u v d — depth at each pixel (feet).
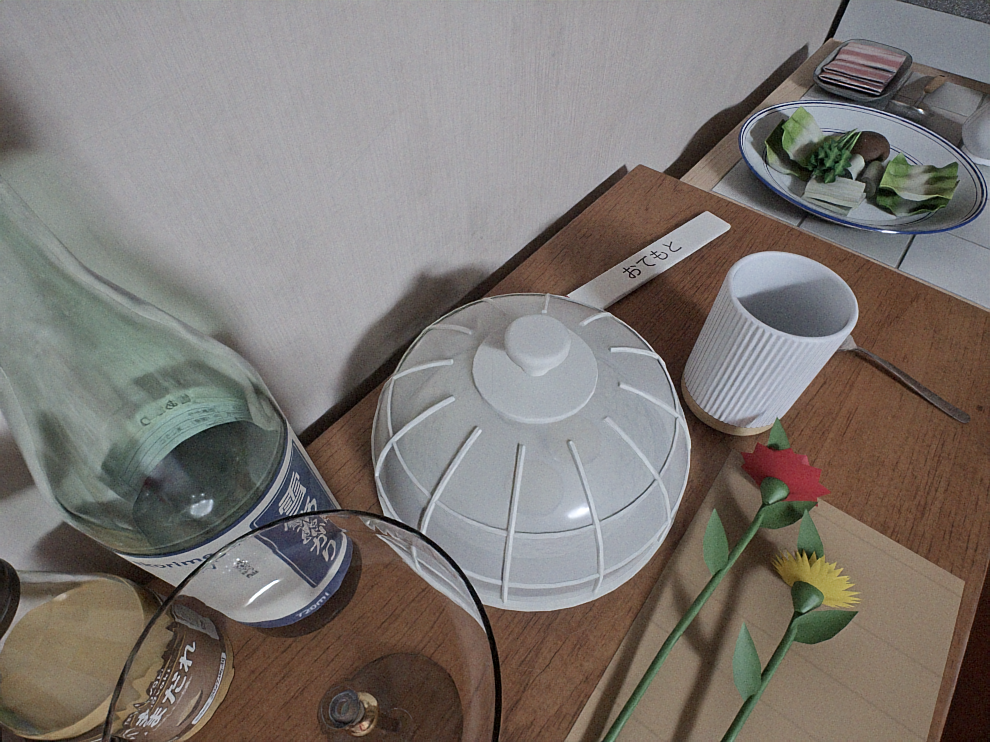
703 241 1.596
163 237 0.776
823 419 1.241
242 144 0.797
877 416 1.245
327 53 0.827
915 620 0.975
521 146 1.379
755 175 2.176
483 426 0.885
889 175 1.947
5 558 0.835
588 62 1.418
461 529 0.876
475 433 0.876
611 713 0.893
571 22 1.269
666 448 0.934
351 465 1.176
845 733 0.871
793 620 0.910
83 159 0.646
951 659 0.935
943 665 0.929
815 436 1.214
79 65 0.595
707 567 1.038
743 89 2.636
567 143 1.555
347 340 1.236
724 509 1.109
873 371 1.325
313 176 0.927
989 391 1.287
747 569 1.035
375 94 0.939
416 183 1.142
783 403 1.099
